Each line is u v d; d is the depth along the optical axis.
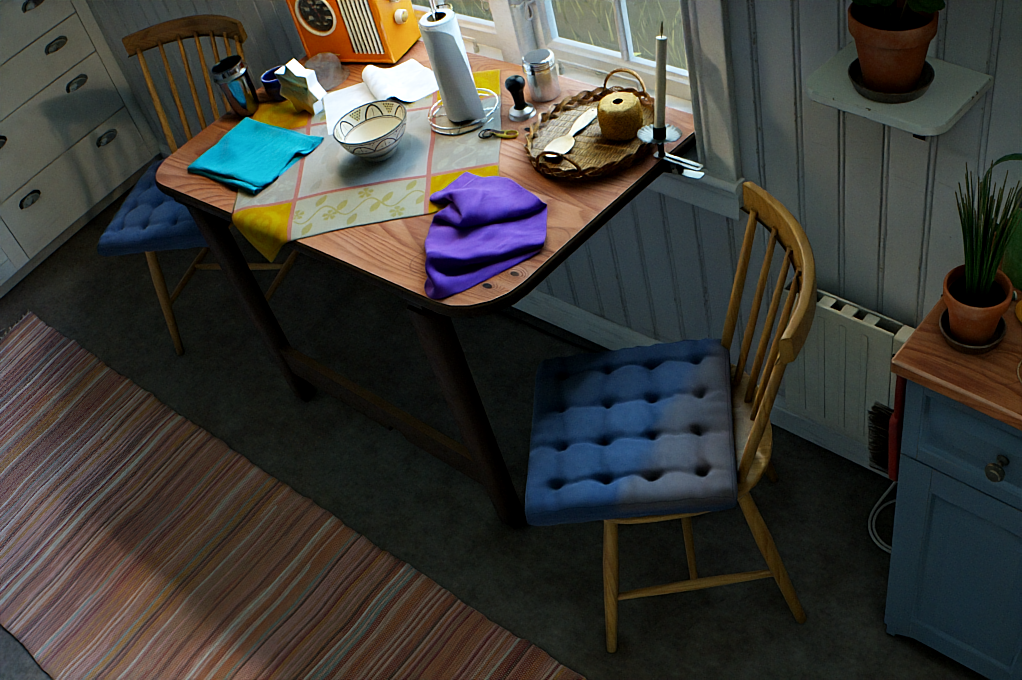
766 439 1.936
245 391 2.742
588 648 2.257
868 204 1.815
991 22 1.380
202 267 2.789
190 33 2.352
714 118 1.836
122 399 2.774
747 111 1.796
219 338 2.867
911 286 1.918
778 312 2.209
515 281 1.754
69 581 2.458
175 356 2.849
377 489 2.522
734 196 1.977
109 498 2.586
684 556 2.357
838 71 1.474
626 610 2.298
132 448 2.670
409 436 2.406
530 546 2.401
